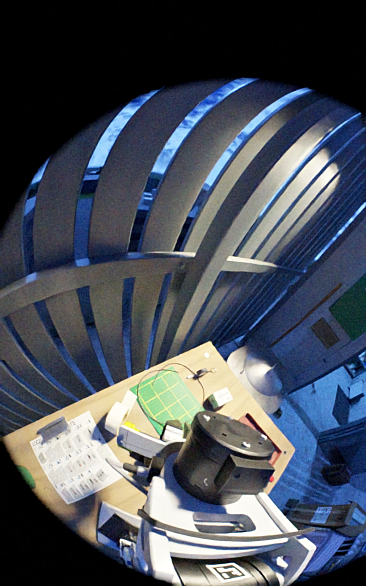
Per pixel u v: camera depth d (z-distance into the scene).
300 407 1.849
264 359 1.038
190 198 0.240
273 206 0.395
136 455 0.293
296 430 1.588
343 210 0.678
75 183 0.061
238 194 0.237
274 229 0.525
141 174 0.134
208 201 0.272
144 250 0.282
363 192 0.539
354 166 0.283
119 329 0.421
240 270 0.581
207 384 0.563
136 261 0.263
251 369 0.956
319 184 0.368
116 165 0.089
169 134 0.086
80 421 0.248
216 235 0.302
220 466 0.061
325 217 0.638
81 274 0.182
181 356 0.575
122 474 0.081
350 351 1.203
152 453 0.132
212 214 0.313
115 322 0.385
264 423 0.577
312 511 0.634
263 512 0.054
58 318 0.208
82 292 0.810
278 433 0.575
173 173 0.168
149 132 0.064
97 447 0.239
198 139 0.119
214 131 0.111
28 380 0.166
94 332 1.057
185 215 0.273
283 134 0.118
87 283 0.206
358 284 0.890
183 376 0.532
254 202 0.247
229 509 0.052
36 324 0.152
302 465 1.296
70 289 0.180
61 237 0.112
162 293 1.566
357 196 0.563
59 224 0.092
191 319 0.521
